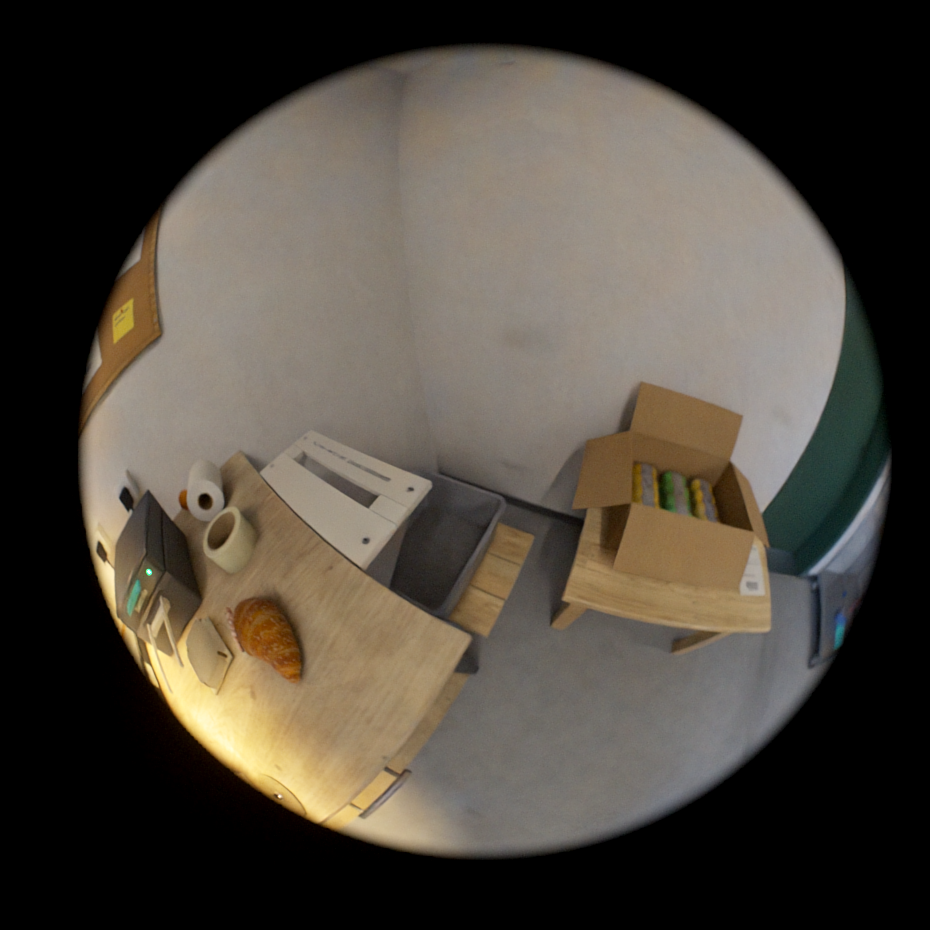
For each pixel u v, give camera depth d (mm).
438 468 1577
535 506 1377
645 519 500
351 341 765
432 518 1045
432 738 526
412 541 958
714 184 183
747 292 361
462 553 917
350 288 671
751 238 231
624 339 694
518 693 695
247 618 152
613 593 536
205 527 286
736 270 344
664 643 742
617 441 729
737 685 368
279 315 489
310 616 217
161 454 242
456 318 919
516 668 785
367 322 797
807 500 589
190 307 223
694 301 497
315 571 266
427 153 464
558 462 1129
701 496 617
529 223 582
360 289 709
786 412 450
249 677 121
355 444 925
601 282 617
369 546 302
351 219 528
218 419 407
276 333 503
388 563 362
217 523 254
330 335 679
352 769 73
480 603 767
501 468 1323
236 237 240
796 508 665
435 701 546
